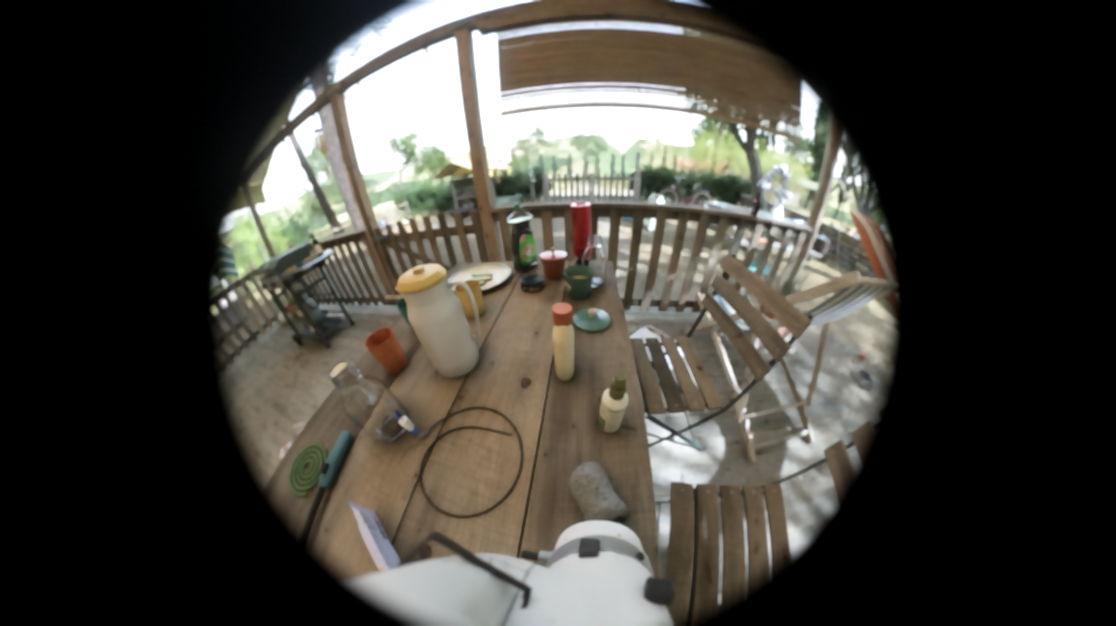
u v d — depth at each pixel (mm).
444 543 60
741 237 1267
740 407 873
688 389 711
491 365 490
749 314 577
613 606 51
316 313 1739
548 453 326
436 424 364
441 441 342
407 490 266
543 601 54
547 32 733
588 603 53
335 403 390
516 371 473
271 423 932
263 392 1145
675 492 453
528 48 796
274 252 1896
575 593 59
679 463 867
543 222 1428
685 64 734
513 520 244
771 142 13347
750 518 345
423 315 361
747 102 758
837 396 894
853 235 2365
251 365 1407
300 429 909
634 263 1521
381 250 1692
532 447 335
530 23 703
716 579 256
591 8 604
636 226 1362
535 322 613
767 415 958
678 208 1228
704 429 982
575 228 758
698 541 342
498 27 707
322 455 284
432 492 269
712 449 887
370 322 1992
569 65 838
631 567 80
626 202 1313
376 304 2111
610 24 675
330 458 264
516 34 751
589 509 220
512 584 56
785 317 443
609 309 643
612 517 210
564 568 84
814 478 596
